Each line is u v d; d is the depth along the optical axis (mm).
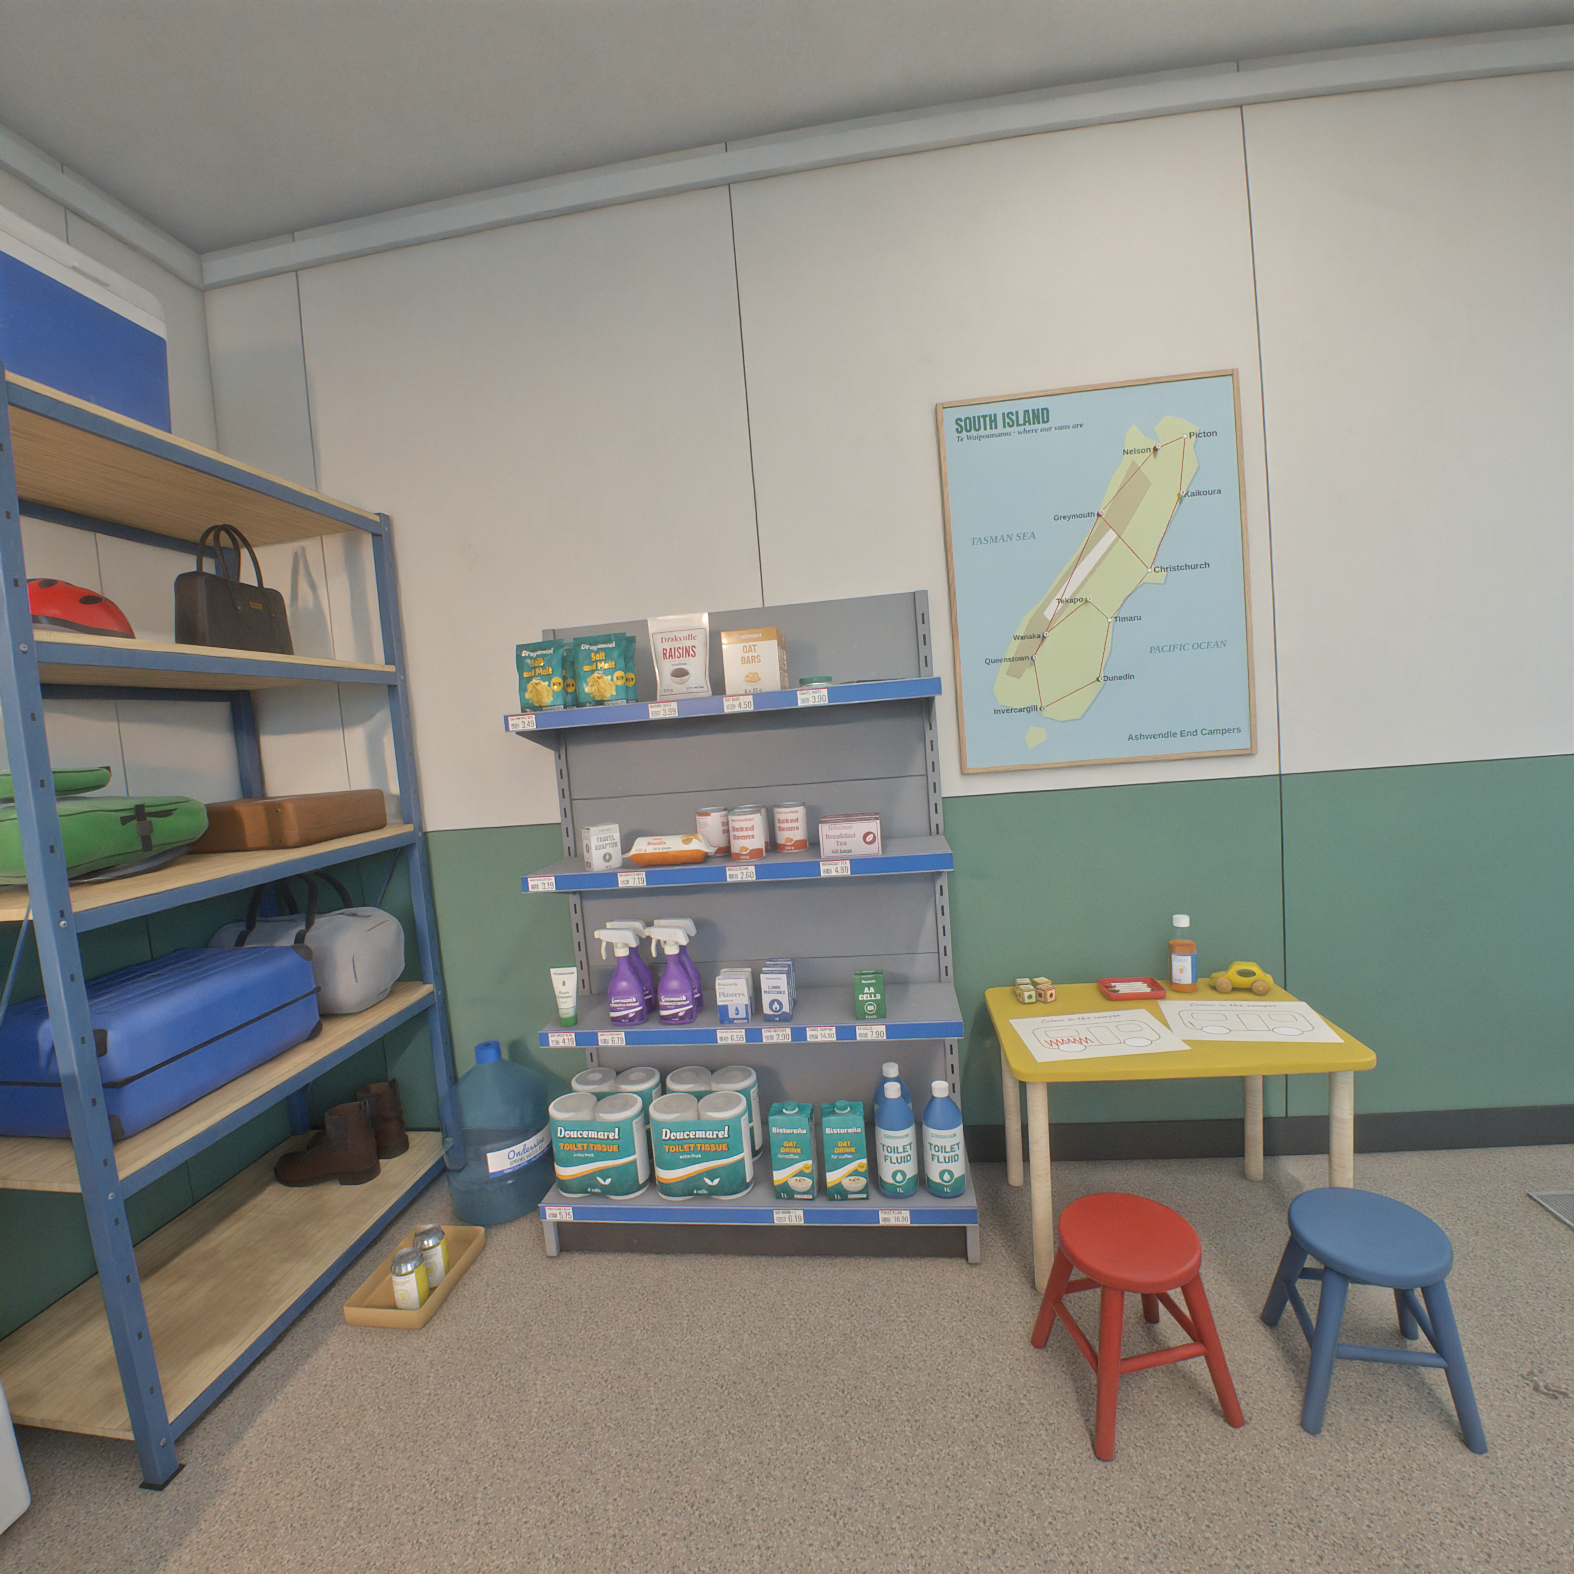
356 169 1776
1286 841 1778
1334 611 1722
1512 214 1599
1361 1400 1162
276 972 1584
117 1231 1146
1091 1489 1074
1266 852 1786
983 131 1704
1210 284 1697
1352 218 1645
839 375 1822
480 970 2076
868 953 1877
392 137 1691
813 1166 1612
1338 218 1649
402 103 1600
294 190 1819
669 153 1828
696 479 1888
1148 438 1734
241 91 1517
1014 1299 1462
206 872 1372
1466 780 1714
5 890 1317
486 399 1940
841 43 1551
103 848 1293
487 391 1938
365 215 1939
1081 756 1814
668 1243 1665
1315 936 1787
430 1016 2047
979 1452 1151
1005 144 1728
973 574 1811
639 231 1854
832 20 1494
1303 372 1687
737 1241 1643
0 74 1390
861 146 1742
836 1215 1578
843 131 1772
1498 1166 1693
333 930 1794
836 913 1879
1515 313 1617
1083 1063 1417
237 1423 1286
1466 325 1633
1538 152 1580
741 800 1886
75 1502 1137
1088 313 1737
